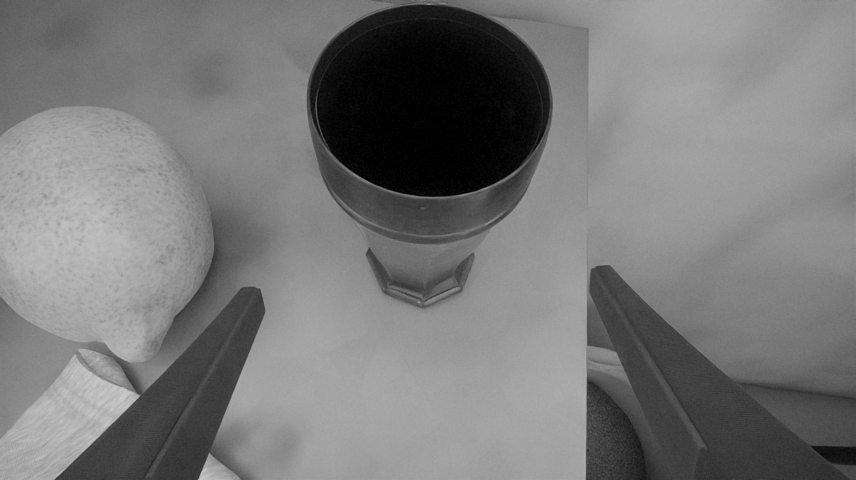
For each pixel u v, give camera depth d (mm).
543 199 264
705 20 322
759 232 532
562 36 308
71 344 225
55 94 277
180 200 197
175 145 267
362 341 231
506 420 221
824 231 515
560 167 272
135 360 193
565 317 240
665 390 91
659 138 424
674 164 451
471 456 215
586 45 306
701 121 400
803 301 666
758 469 74
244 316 121
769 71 350
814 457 75
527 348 233
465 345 233
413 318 237
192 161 264
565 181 269
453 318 237
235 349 115
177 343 228
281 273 242
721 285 653
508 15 336
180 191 198
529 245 253
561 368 230
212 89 282
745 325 763
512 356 232
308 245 249
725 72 356
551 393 226
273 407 219
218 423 104
